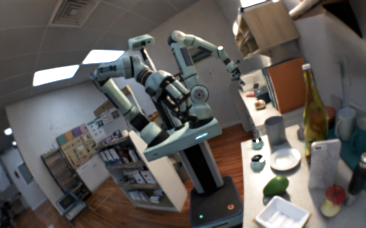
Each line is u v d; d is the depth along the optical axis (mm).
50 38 1264
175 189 1461
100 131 3900
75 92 3438
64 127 2889
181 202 1462
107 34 2195
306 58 495
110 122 1673
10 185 2483
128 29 2423
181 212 1370
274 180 283
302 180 258
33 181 3016
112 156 1496
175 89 379
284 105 643
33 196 2748
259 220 212
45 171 2071
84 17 1387
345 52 178
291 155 366
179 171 1876
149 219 1423
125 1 1533
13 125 1606
